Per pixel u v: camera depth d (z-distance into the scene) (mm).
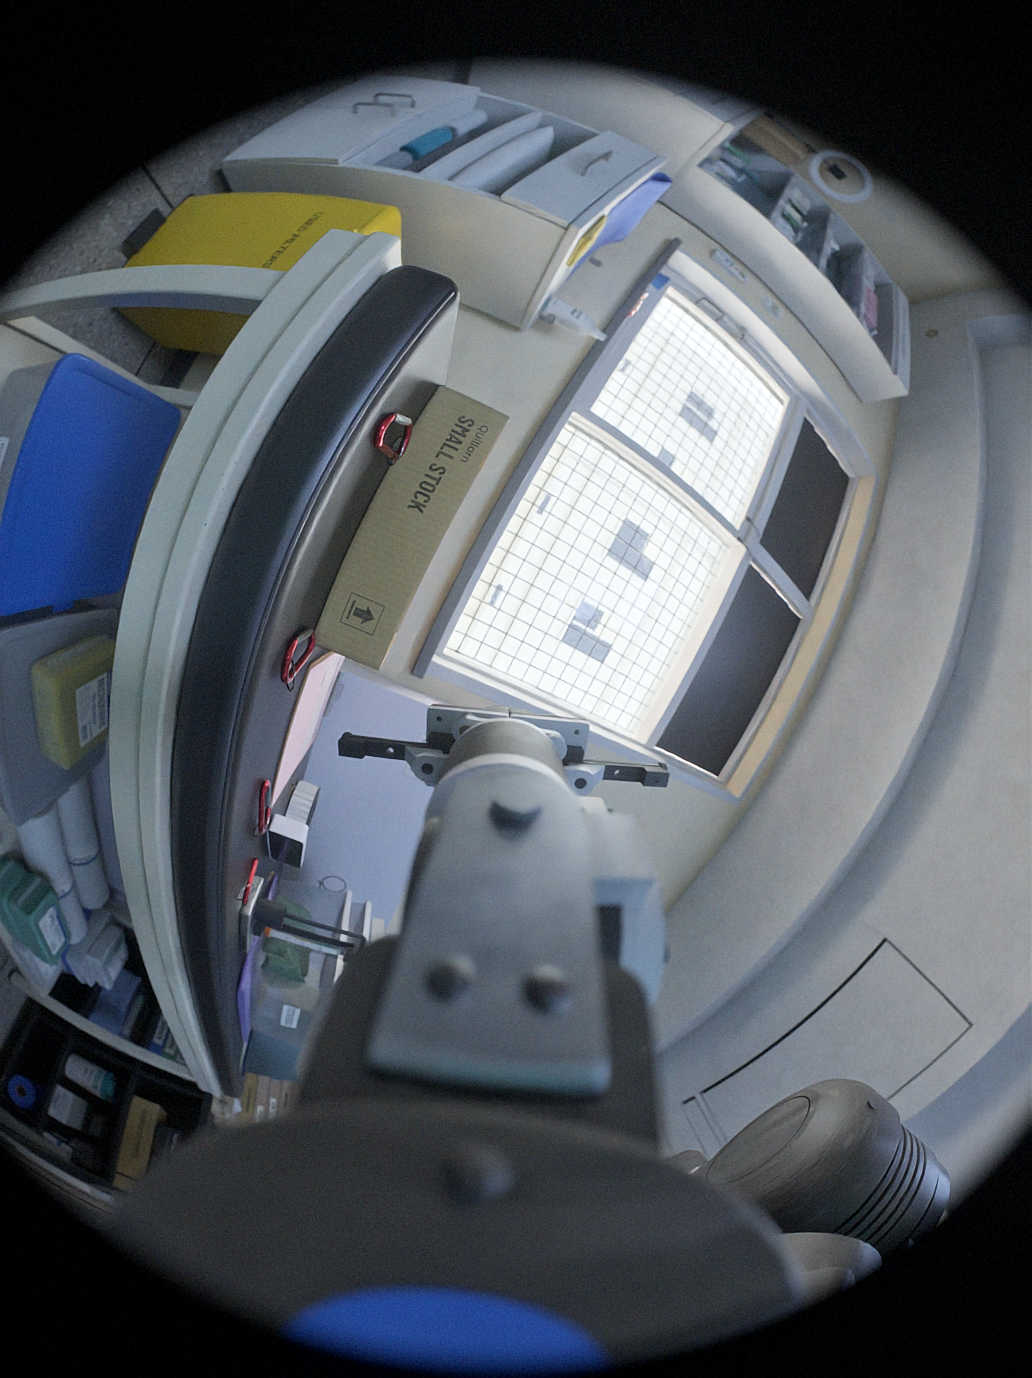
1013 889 369
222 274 100
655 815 1248
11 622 269
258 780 349
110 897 806
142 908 272
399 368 184
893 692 906
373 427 213
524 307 518
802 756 1216
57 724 312
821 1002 825
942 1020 389
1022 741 467
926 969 542
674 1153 841
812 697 1247
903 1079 375
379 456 270
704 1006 1103
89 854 567
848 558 1083
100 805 712
